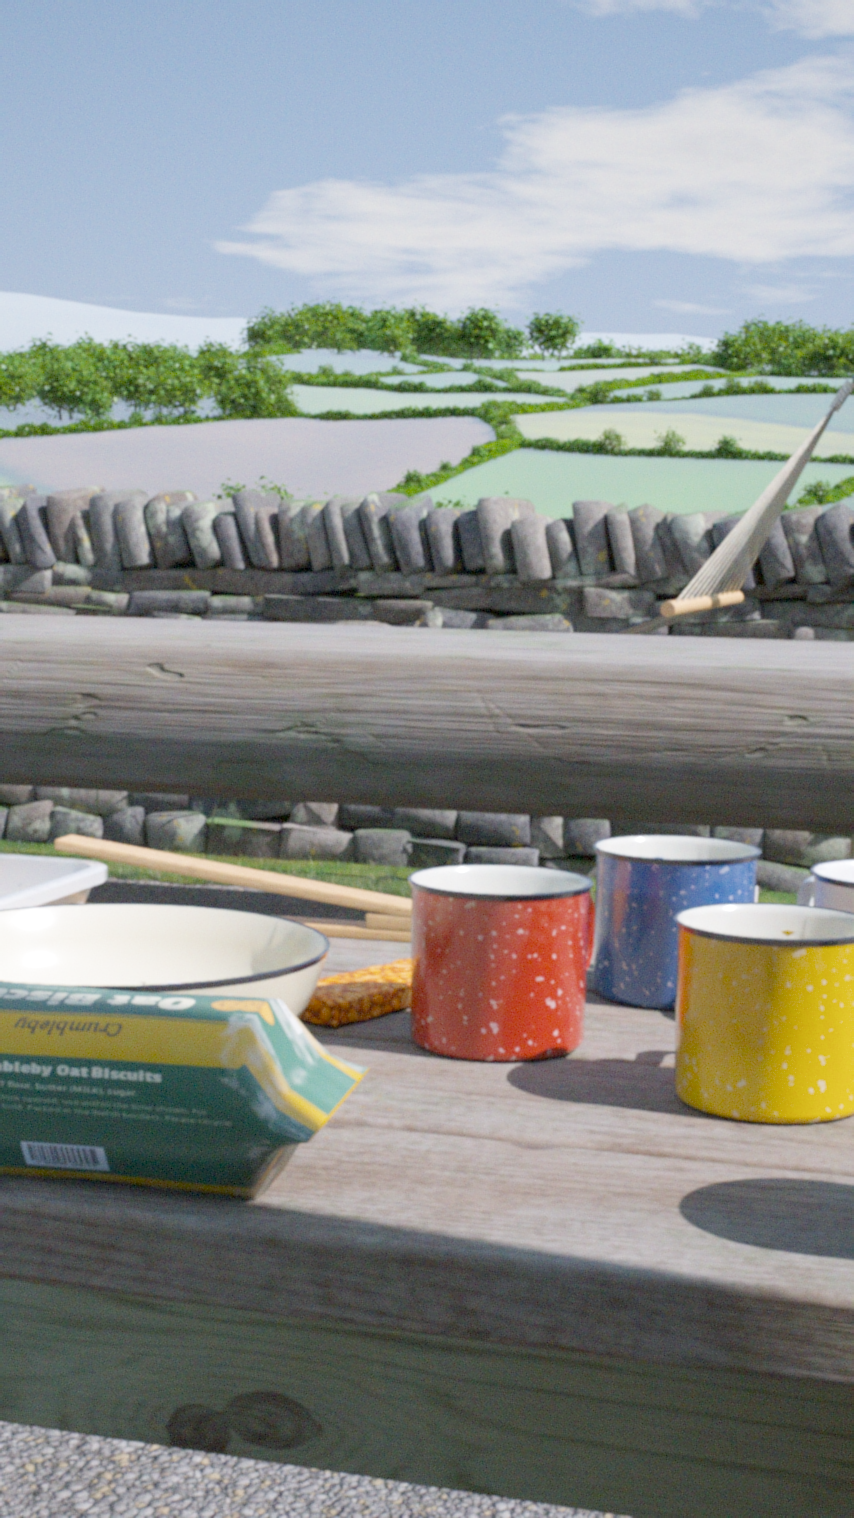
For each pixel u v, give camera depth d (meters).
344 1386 0.826
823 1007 0.916
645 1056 1.039
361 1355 0.822
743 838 6.067
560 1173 0.848
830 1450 0.774
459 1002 1.018
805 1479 0.777
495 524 6.266
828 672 0.428
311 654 0.459
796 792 0.430
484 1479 0.813
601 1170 0.853
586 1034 1.081
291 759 0.460
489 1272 0.752
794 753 0.429
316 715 0.457
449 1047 1.023
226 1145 0.789
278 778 0.461
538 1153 0.875
